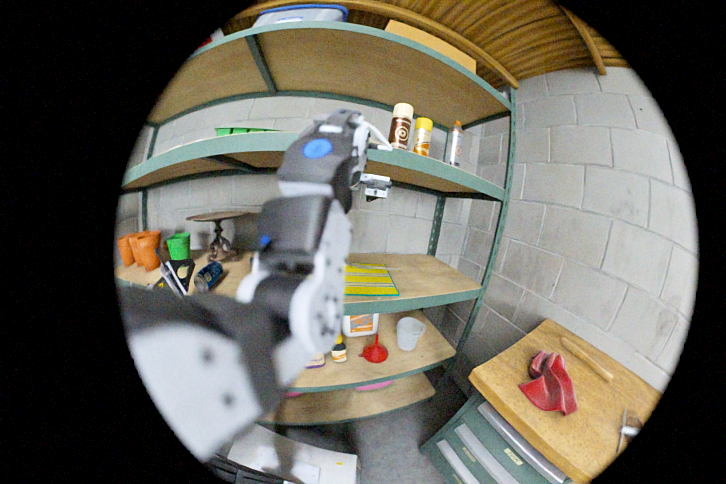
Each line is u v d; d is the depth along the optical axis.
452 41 0.370
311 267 0.119
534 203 0.664
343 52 0.272
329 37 0.189
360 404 0.734
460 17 0.216
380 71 0.393
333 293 0.125
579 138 0.377
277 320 0.087
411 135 0.762
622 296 0.271
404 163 0.369
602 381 0.177
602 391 0.146
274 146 0.239
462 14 0.194
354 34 0.196
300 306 0.092
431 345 0.813
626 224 0.263
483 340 0.913
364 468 0.391
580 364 0.278
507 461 0.163
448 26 0.294
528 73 0.438
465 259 1.110
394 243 0.920
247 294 0.092
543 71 0.359
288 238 0.104
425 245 1.008
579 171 0.425
